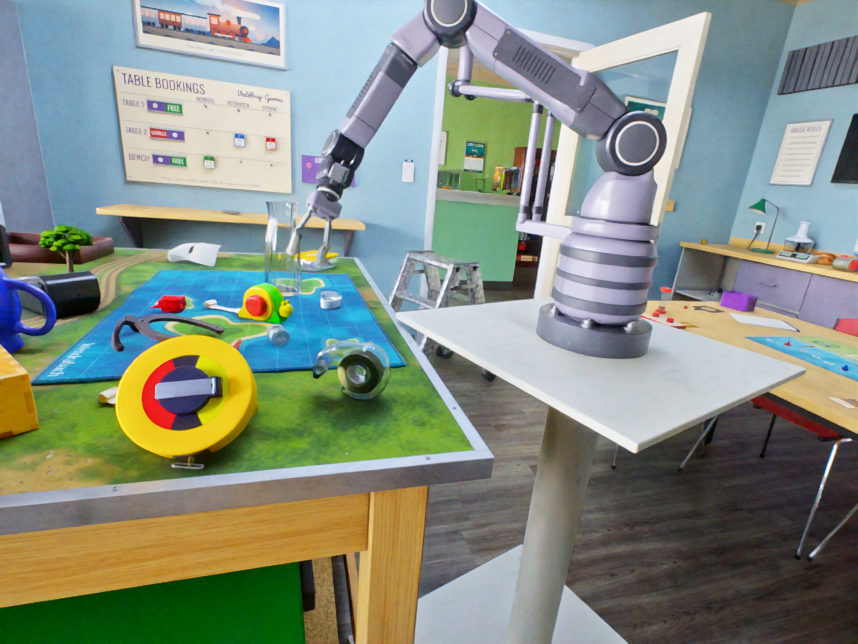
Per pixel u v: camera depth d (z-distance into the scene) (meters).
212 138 2.553
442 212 4.993
